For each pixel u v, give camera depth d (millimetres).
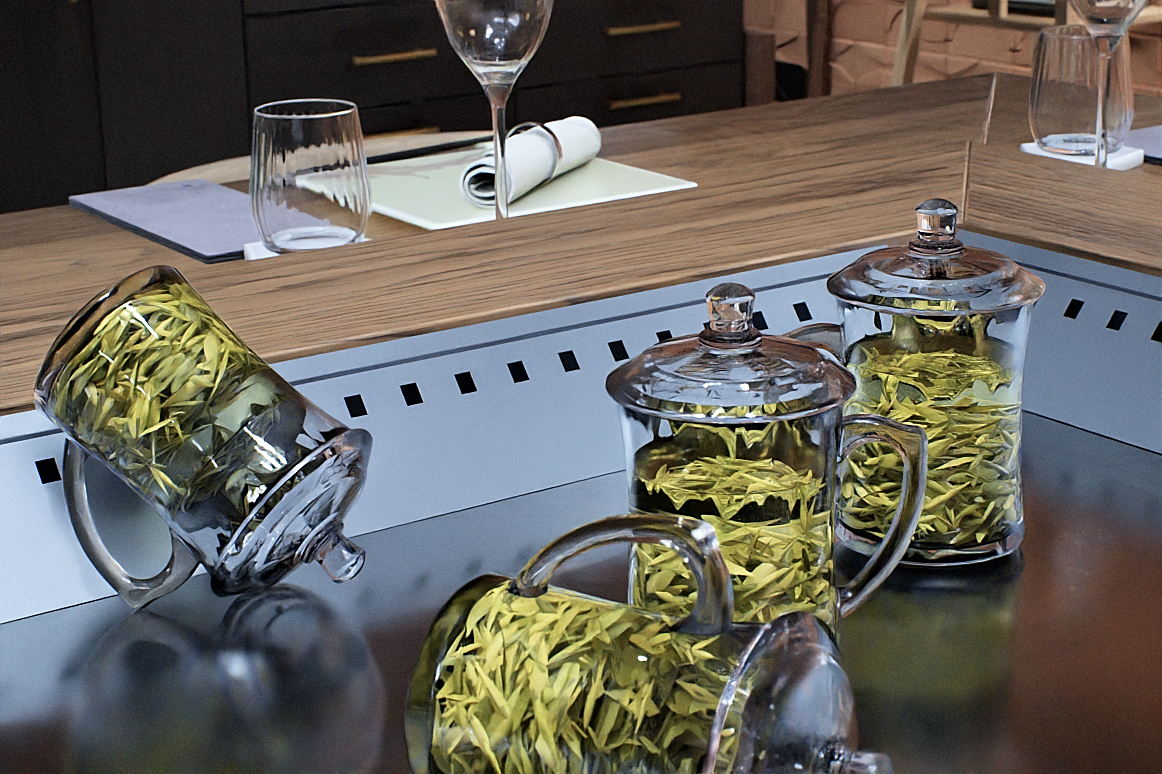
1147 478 1063
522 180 1483
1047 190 1346
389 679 858
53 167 3998
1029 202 1314
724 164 1679
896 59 4148
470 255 1214
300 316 1096
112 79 4024
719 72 4816
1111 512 1019
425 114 4417
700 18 4753
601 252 1214
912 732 803
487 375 1080
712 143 1764
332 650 886
